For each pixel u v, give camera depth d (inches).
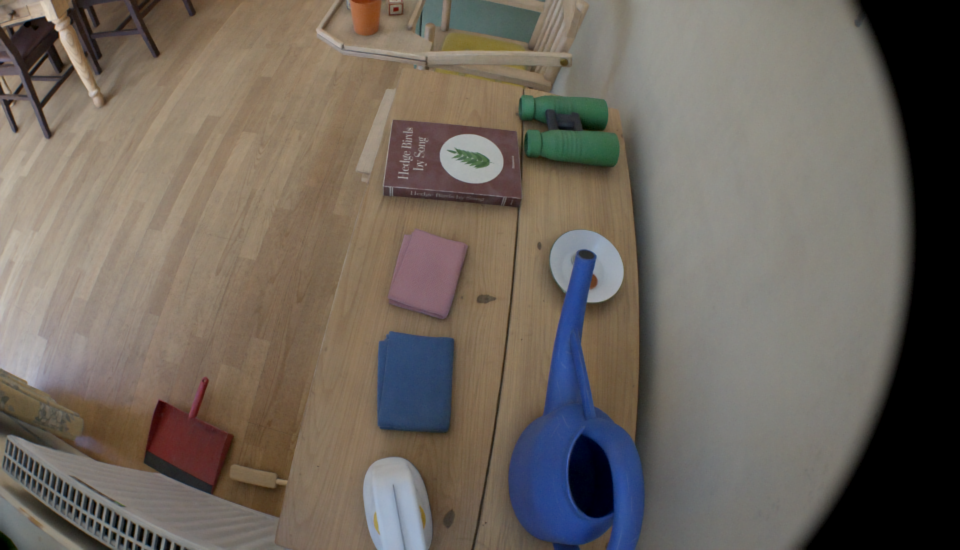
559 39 33.76
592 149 25.93
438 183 25.30
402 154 26.28
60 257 56.23
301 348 51.85
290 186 63.43
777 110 12.93
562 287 22.21
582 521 13.08
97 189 62.78
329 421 19.55
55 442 38.70
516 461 17.56
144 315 52.71
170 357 50.17
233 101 72.30
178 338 51.51
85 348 49.54
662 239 23.26
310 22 84.23
